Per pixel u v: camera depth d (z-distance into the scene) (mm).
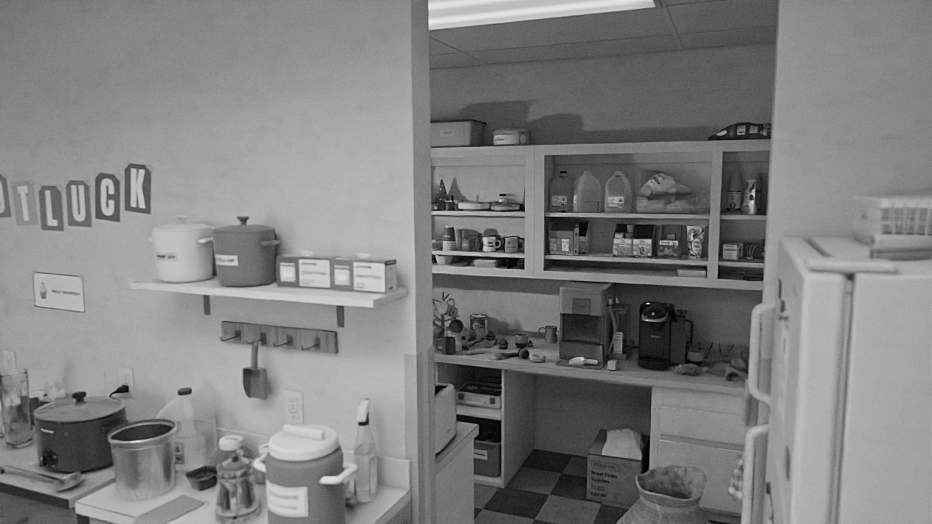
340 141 1966
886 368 1077
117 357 2437
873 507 1109
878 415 1090
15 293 2614
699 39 3589
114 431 2008
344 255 2008
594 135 4112
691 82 3863
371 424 2044
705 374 3547
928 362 1054
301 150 2022
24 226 2547
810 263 1106
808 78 1771
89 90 2331
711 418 3406
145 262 2326
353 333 2029
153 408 2397
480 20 3115
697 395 3438
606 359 3810
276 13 1998
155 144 2244
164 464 1973
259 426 2217
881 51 1701
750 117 3766
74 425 2090
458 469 2385
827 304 1099
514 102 4282
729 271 3811
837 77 1745
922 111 1683
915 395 1066
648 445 3992
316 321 2077
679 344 3664
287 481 1631
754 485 1946
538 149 3945
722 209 3874
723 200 3866
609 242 4149
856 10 1711
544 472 4150
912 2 1664
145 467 1932
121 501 1938
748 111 3766
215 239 1949
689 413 3445
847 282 1095
